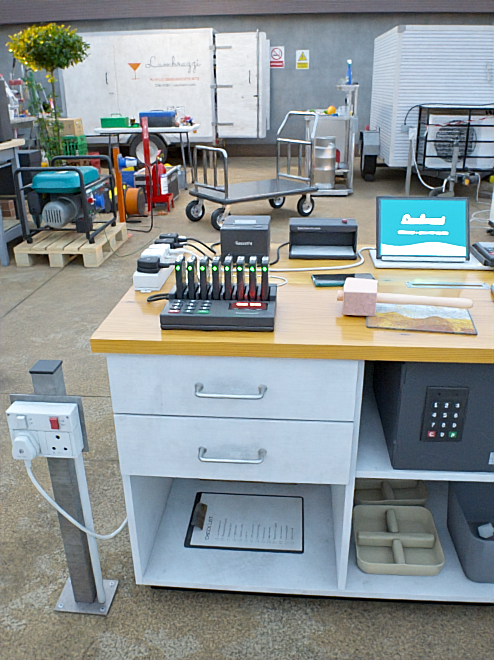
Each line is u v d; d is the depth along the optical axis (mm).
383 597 1375
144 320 1212
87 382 2555
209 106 8351
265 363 1129
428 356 1081
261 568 1449
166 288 1398
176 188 6529
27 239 4192
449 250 1526
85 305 3443
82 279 3901
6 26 9596
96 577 1413
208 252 1686
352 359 1097
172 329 1166
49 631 1378
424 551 1486
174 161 9686
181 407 1186
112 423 2245
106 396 2441
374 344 1088
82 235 4443
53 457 1272
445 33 5980
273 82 9613
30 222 4968
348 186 6897
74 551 1382
